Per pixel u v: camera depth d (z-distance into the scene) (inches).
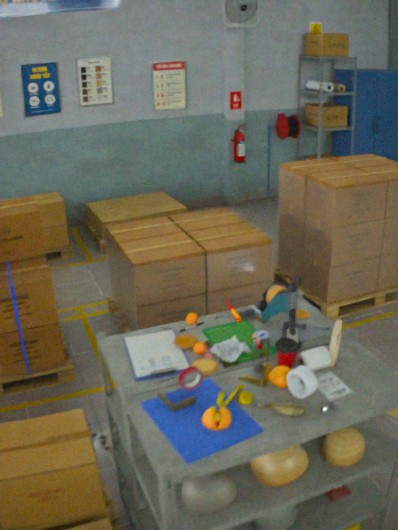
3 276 134.99
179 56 250.69
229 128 269.18
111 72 241.38
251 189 292.29
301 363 78.80
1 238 140.80
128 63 243.19
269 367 80.11
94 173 257.11
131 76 246.07
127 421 74.67
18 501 76.11
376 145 290.58
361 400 71.46
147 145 261.74
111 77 242.34
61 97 237.83
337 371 78.20
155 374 78.85
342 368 78.84
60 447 80.56
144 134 259.10
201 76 258.47
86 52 234.21
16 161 240.94
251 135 280.33
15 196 246.72
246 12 253.95
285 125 272.65
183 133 266.25
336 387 74.44
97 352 157.88
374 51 288.66
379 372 77.24
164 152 266.32
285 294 92.08
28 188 247.71
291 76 275.97
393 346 154.54
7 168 240.52
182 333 90.20
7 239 141.43
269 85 273.38
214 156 277.07
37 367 140.57
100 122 248.96
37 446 80.61
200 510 68.58
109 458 116.64
